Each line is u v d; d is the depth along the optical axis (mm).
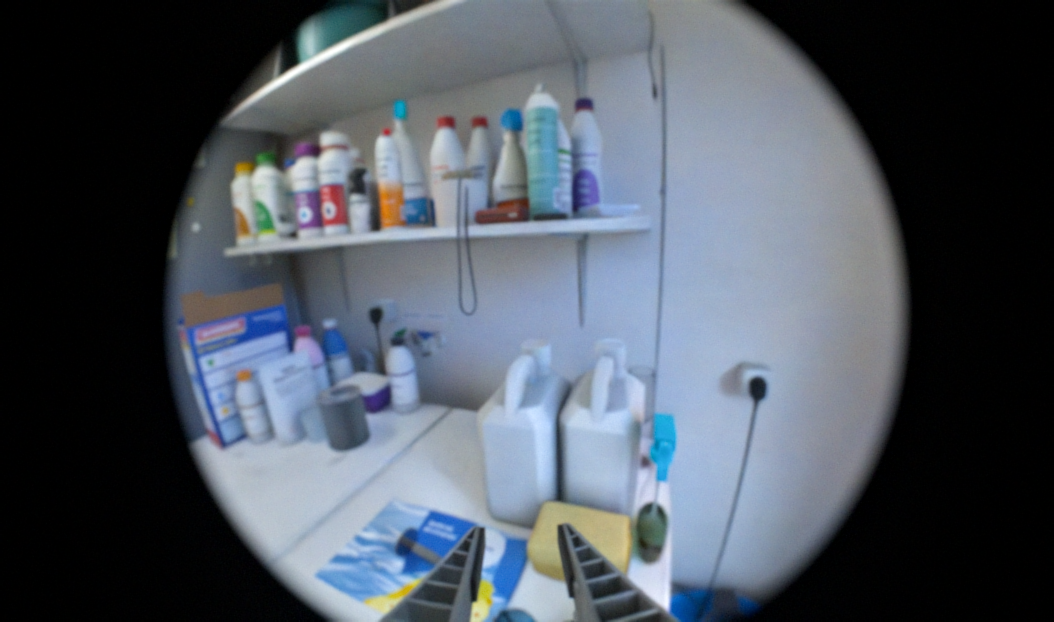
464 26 556
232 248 912
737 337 737
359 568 445
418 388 1107
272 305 854
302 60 627
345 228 705
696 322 761
